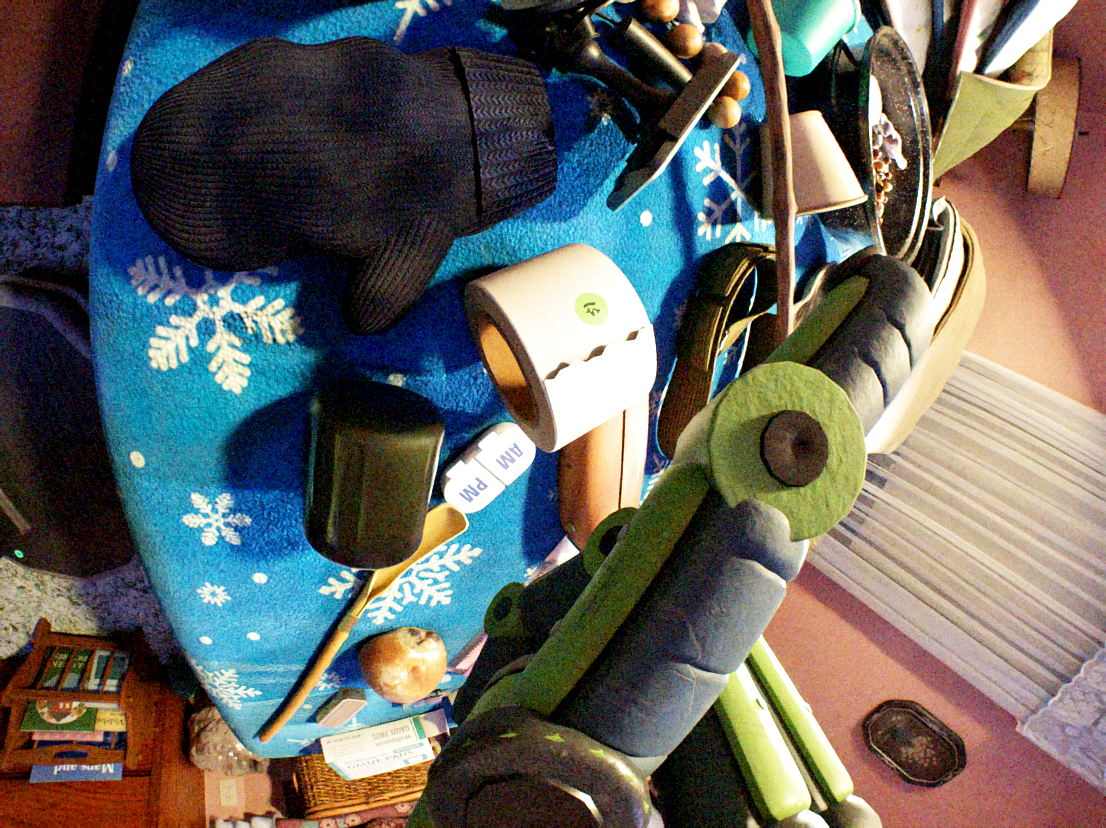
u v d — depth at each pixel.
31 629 0.449
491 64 0.180
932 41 0.379
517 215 0.263
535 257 0.227
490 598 0.413
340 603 0.310
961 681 0.748
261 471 0.235
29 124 0.131
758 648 0.053
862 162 0.312
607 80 0.211
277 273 0.199
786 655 1.435
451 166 0.190
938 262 0.558
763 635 1.559
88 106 0.173
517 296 0.195
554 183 0.237
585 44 0.194
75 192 0.202
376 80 0.146
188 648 0.243
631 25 0.212
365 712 0.395
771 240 0.421
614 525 0.073
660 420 0.425
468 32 0.190
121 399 0.165
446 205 0.201
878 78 0.370
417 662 0.331
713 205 0.350
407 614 0.357
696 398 0.385
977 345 0.927
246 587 0.255
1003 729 0.537
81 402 0.358
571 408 0.202
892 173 0.502
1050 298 0.665
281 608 0.280
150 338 0.165
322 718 0.340
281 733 0.336
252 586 0.258
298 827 0.568
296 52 0.121
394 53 0.146
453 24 0.184
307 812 0.650
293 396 0.232
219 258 0.148
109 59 0.179
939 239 0.567
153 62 0.104
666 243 0.339
